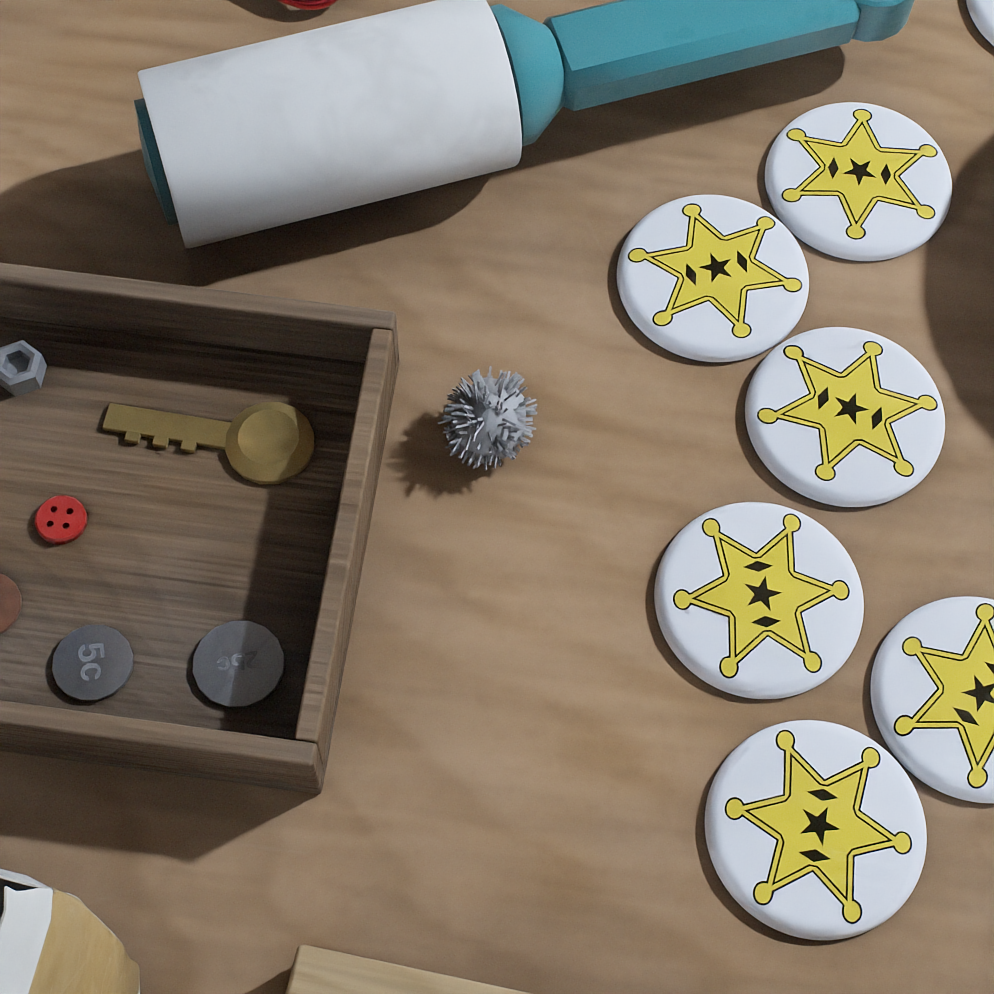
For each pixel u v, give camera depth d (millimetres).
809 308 518
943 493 493
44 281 486
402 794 455
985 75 555
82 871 445
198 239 501
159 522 480
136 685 460
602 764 459
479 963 437
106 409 494
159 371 500
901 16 531
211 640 464
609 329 514
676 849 450
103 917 441
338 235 527
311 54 491
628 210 532
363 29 497
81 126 542
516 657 471
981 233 530
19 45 555
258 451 487
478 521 488
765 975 437
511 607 477
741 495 492
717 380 508
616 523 488
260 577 473
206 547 477
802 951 439
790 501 492
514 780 457
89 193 532
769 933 441
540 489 492
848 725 464
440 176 510
